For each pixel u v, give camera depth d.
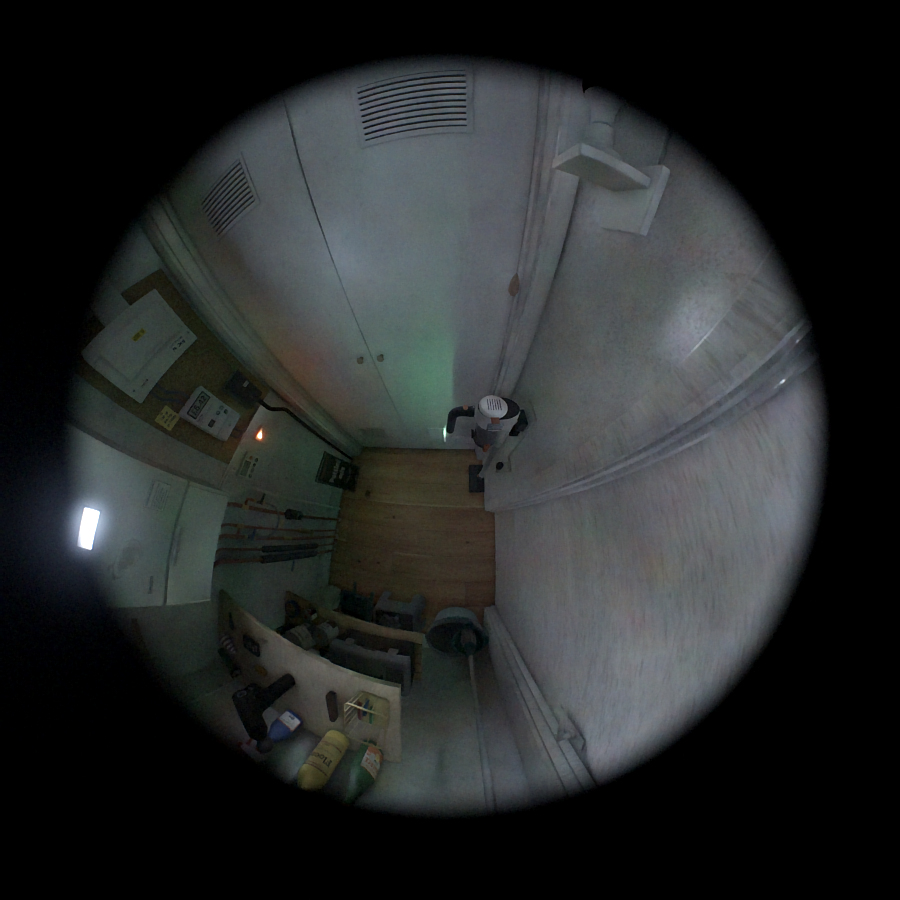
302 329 0.497
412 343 0.606
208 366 0.317
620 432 0.181
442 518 1.241
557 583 0.352
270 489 0.671
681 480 0.113
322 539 1.032
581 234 0.160
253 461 0.565
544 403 0.445
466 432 0.651
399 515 1.260
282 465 0.772
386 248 0.305
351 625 0.534
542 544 0.488
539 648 0.305
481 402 0.513
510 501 0.671
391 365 0.706
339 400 0.928
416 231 0.270
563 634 0.245
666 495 0.133
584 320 0.239
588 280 0.195
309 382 0.775
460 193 0.185
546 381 0.425
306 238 0.229
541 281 0.304
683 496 0.106
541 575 0.447
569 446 0.329
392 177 0.144
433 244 0.303
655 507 0.148
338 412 1.045
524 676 0.268
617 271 0.131
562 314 0.304
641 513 0.172
